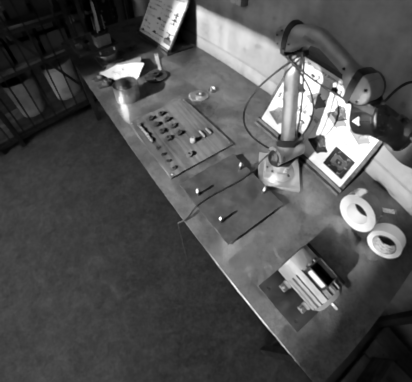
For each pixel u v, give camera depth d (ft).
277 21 2.820
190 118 3.329
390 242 2.431
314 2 2.273
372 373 2.975
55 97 7.084
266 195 2.627
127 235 5.151
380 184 2.847
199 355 3.951
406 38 1.771
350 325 1.984
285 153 2.442
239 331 4.194
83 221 5.285
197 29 4.267
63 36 5.454
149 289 4.566
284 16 2.691
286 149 2.435
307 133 2.863
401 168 2.478
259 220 2.468
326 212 2.628
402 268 2.265
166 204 5.580
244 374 3.778
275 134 3.121
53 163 6.174
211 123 3.284
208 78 3.931
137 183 5.868
